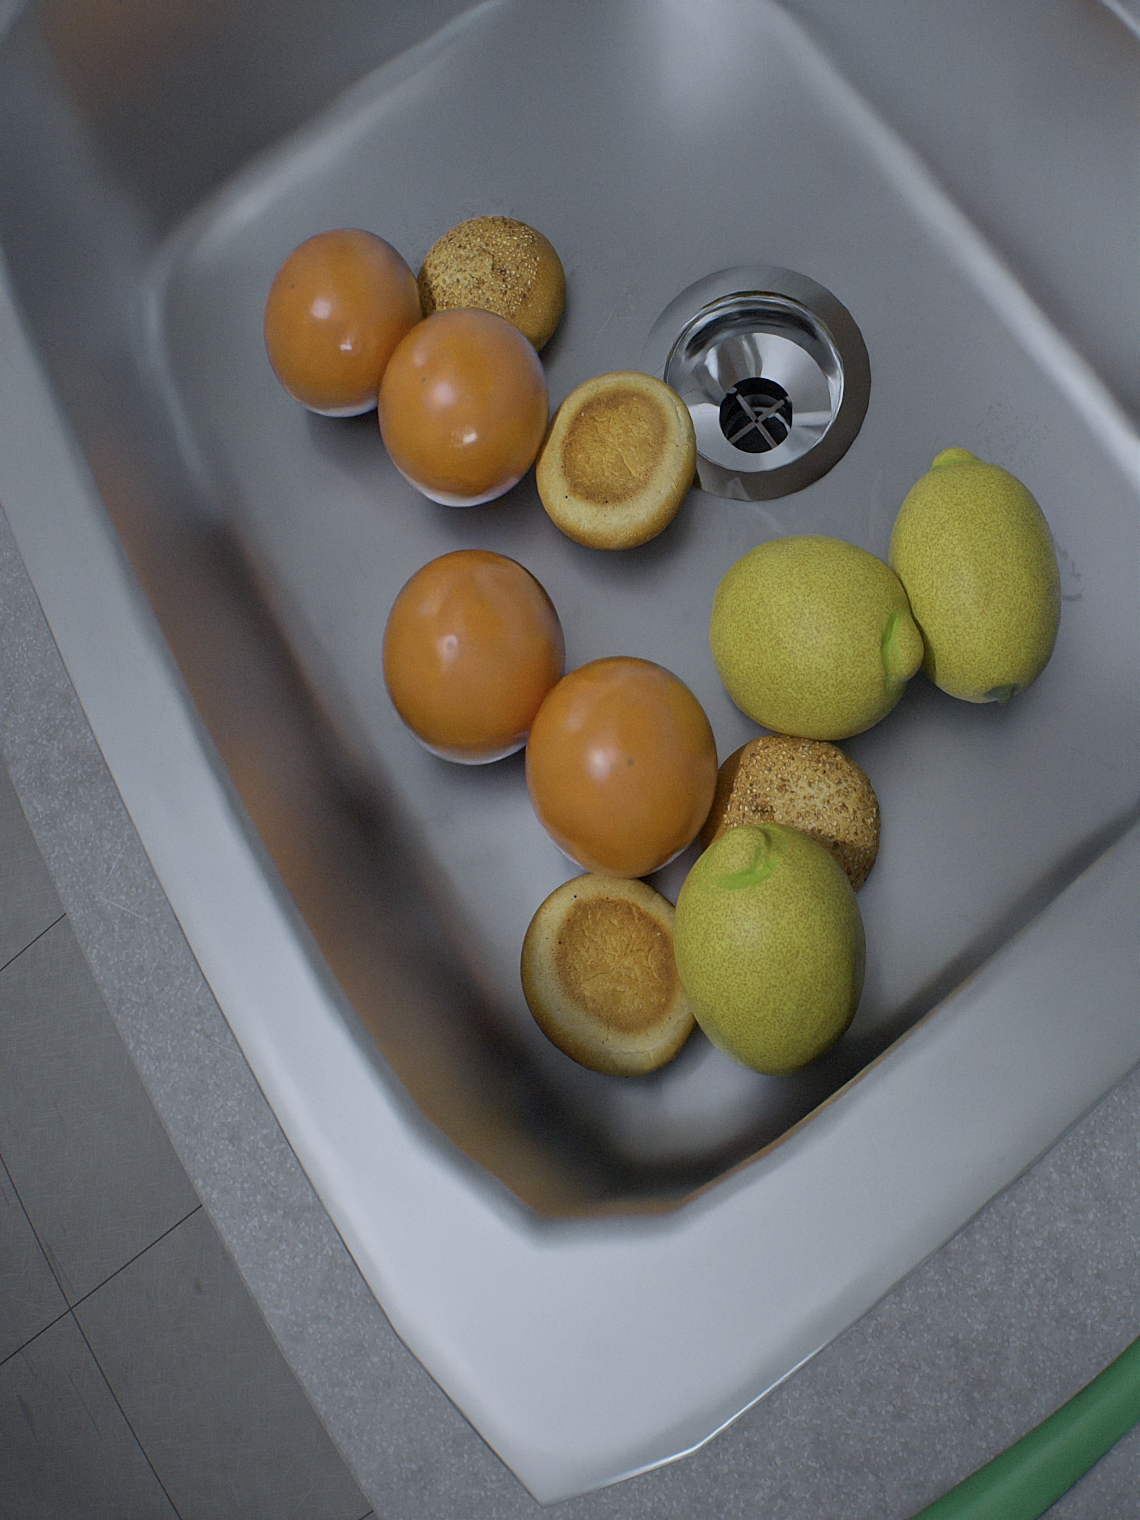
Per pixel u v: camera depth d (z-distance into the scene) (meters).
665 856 0.571
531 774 0.568
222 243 0.715
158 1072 0.408
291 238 0.719
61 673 0.450
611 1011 0.556
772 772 0.594
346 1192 0.394
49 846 0.431
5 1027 1.300
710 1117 0.577
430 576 0.580
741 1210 0.394
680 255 0.714
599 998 0.558
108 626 0.451
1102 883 0.423
